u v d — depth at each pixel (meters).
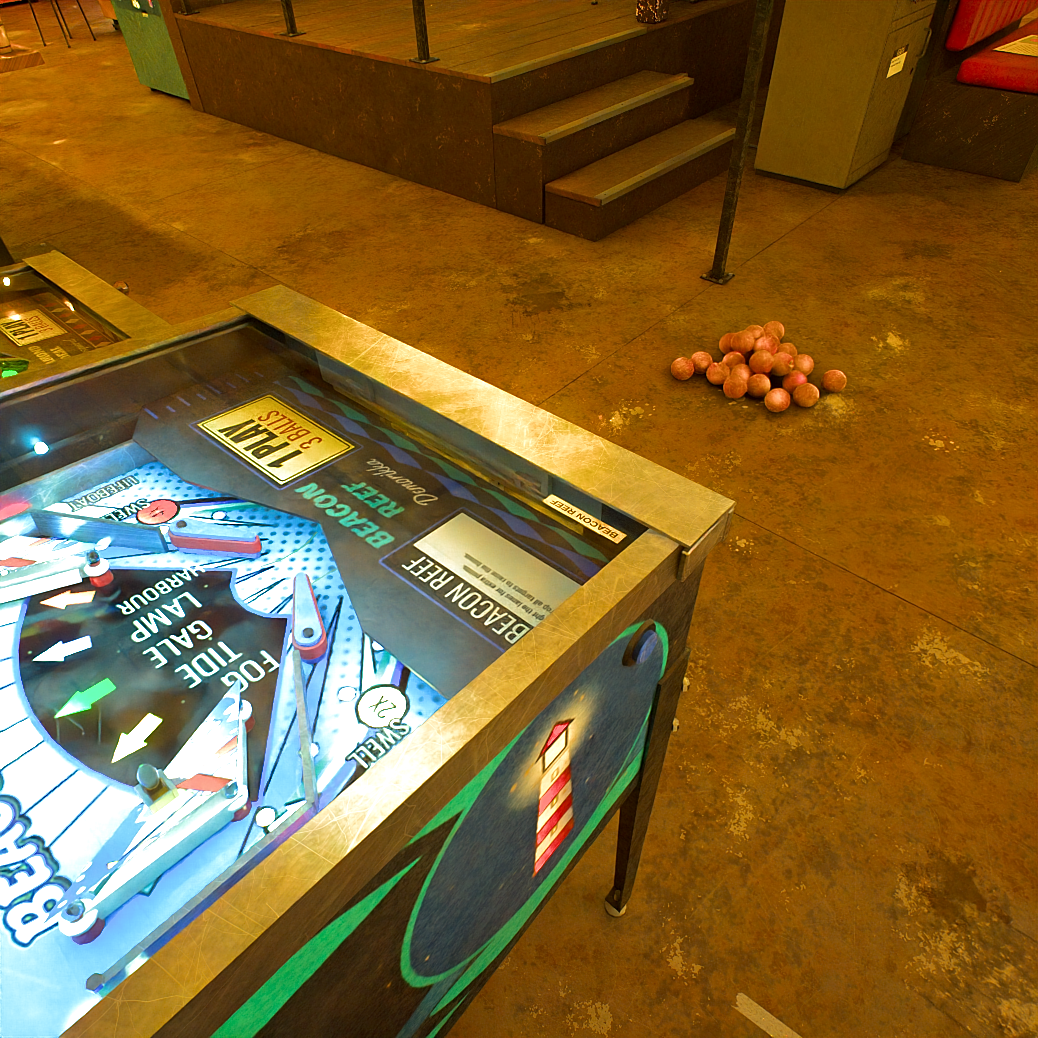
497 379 2.306
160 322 1.216
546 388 2.260
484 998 1.096
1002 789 1.298
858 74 2.975
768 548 1.739
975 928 1.140
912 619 1.574
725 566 1.703
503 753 0.420
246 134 4.269
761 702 1.441
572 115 3.113
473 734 0.372
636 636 0.515
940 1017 1.059
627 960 1.126
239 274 2.921
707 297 2.643
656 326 2.508
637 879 1.211
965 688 1.447
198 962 0.285
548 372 2.325
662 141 3.367
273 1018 0.343
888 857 1.221
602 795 0.677
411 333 2.534
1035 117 3.144
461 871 0.459
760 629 1.569
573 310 2.610
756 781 1.325
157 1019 0.270
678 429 2.086
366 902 0.365
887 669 1.485
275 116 4.114
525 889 0.611
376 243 3.090
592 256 2.923
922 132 3.461
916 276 2.701
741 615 1.598
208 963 0.285
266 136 4.227
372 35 3.599
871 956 1.118
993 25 3.371
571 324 2.538
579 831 0.671
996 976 1.093
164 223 3.334
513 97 3.075
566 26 3.585
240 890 0.307
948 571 1.667
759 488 1.893
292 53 3.706
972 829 1.249
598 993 1.096
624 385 2.256
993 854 1.219
